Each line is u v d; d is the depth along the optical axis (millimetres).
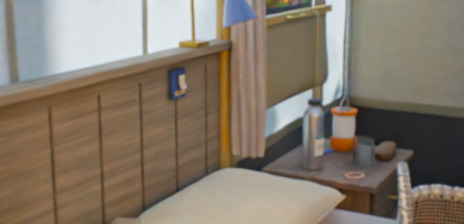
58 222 1607
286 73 2698
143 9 1977
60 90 1508
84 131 1655
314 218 1811
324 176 2345
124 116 1787
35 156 1520
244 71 2164
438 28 3273
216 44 2085
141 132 1856
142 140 1864
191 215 1656
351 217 1993
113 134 1755
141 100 1841
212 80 2166
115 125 1758
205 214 1656
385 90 3442
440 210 1758
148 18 2003
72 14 1747
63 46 1728
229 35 2191
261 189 1819
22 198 1498
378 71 3441
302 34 2820
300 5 2949
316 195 1869
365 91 3499
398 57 3386
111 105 1735
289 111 3004
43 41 1660
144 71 1844
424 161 3428
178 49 1971
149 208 1931
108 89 1719
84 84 1575
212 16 2337
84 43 1798
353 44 3488
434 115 3358
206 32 2310
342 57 3520
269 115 2797
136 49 1971
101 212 1744
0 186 1439
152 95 1888
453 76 3279
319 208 1846
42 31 1655
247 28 2139
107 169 1748
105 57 1872
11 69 1569
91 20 1808
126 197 1831
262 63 2147
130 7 1926
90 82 1593
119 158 1787
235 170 2005
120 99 1765
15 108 1454
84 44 1798
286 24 2675
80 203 1669
